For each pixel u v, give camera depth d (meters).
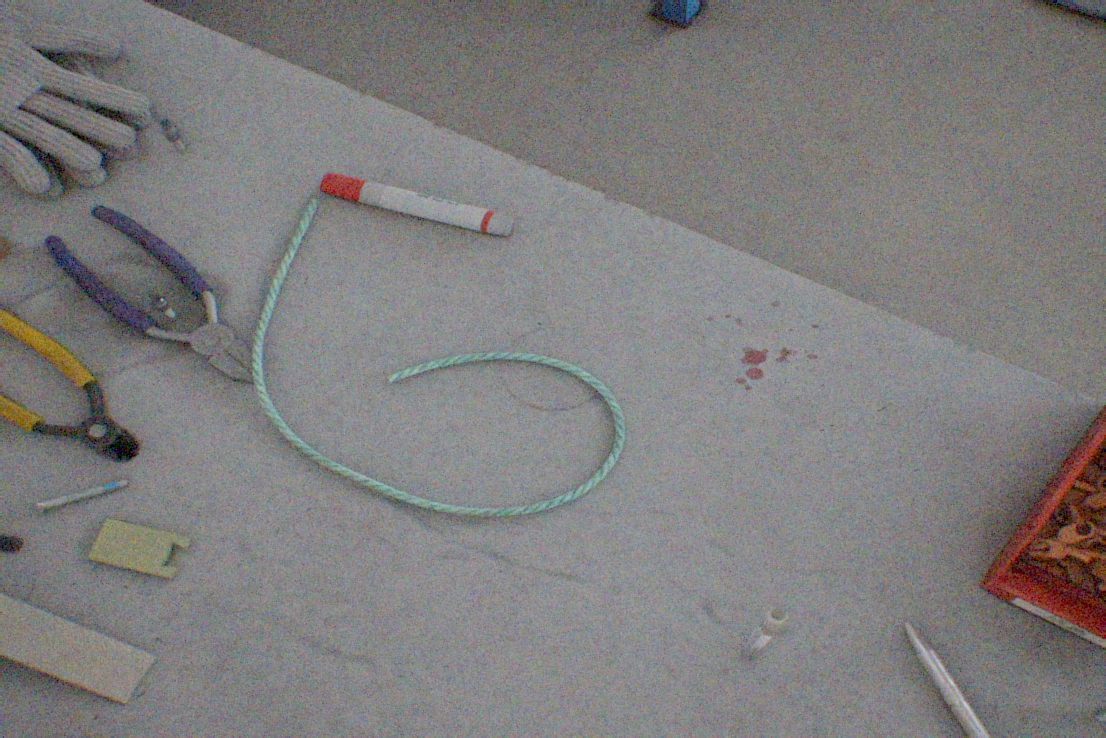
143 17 1.037
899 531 0.876
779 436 0.901
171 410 0.917
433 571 0.872
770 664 0.846
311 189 0.978
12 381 0.927
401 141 0.992
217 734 0.837
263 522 0.887
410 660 0.851
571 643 0.853
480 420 0.910
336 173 0.969
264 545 0.881
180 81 1.015
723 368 0.920
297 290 0.949
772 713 0.835
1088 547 0.853
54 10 1.041
